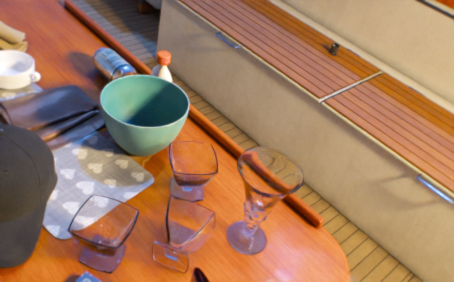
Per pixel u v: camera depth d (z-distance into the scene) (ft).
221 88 7.765
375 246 6.396
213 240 2.875
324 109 6.331
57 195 2.889
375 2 7.255
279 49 7.084
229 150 3.533
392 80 7.044
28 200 2.572
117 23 9.673
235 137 7.594
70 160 3.133
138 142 3.036
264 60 6.802
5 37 3.903
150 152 3.187
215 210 3.064
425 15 6.762
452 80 6.783
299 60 6.944
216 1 7.957
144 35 9.517
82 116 3.388
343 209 6.669
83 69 3.974
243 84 7.342
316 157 6.721
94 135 3.365
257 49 6.946
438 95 7.007
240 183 3.301
